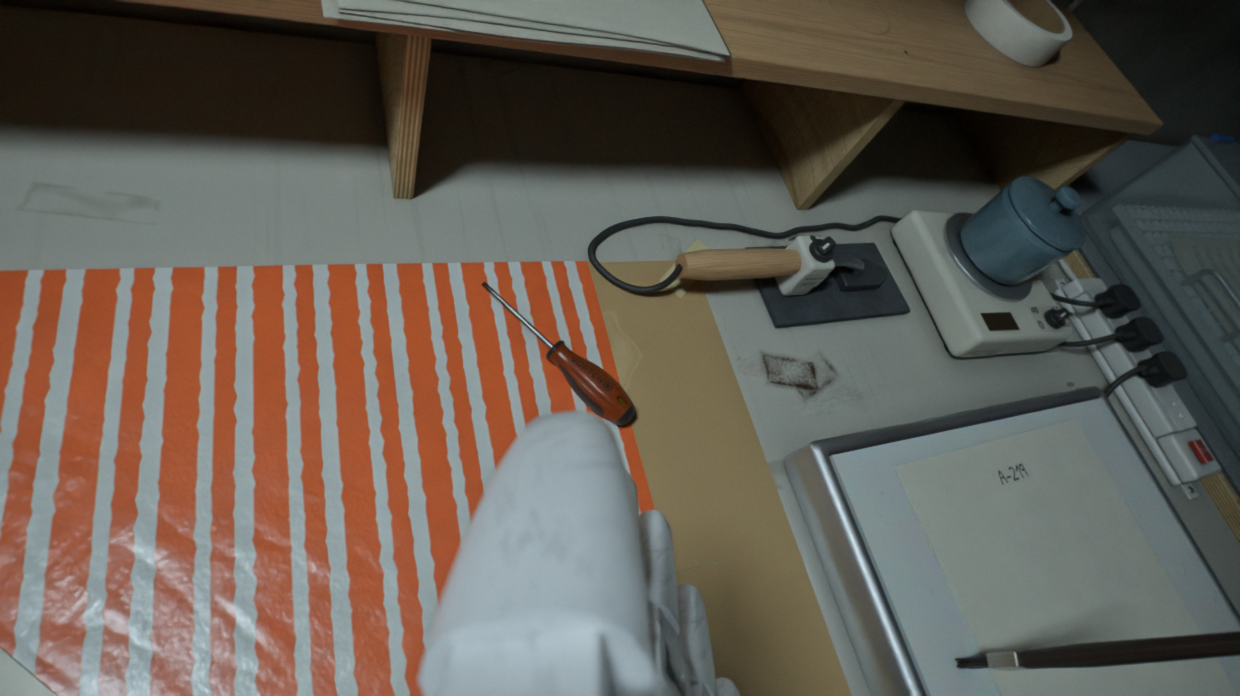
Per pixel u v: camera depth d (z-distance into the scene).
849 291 0.610
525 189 0.542
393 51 0.434
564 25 0.373
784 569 0.451
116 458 0.343
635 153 0.613
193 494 0.348
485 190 0.527
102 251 0.396
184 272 0.406
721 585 0.429
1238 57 0.946
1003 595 0.454
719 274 0.511
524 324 0.459
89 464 0.337
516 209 0.528
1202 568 0.543
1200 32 0.867
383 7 0.330
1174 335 0.794
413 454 0.400
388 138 0.500
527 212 0.531
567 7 0.380
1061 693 0.430
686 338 0.523
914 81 0.510
